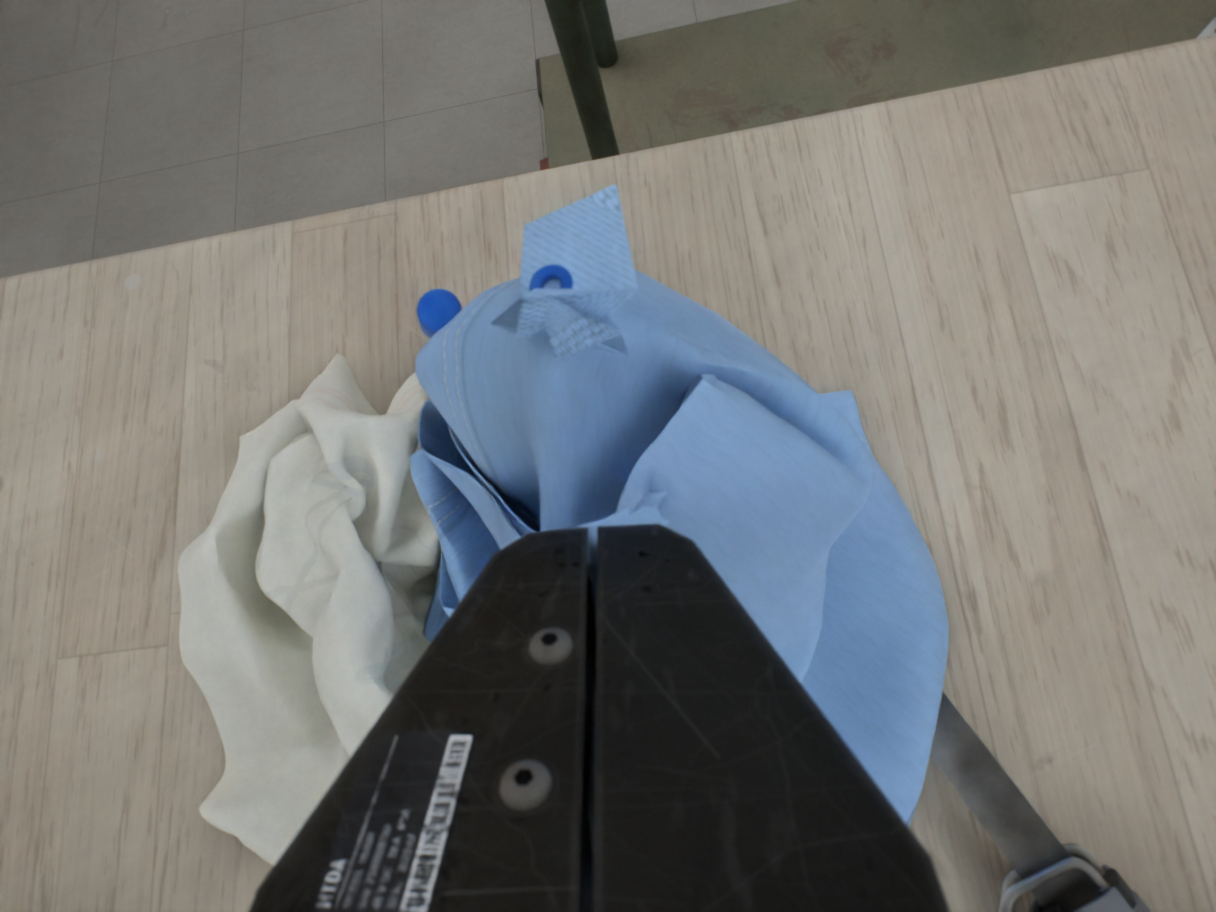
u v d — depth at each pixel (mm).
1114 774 222
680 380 153
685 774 89
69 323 332
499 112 1468
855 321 271
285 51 1604
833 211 284
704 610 110
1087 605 235
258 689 257
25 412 323
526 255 144
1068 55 1013
